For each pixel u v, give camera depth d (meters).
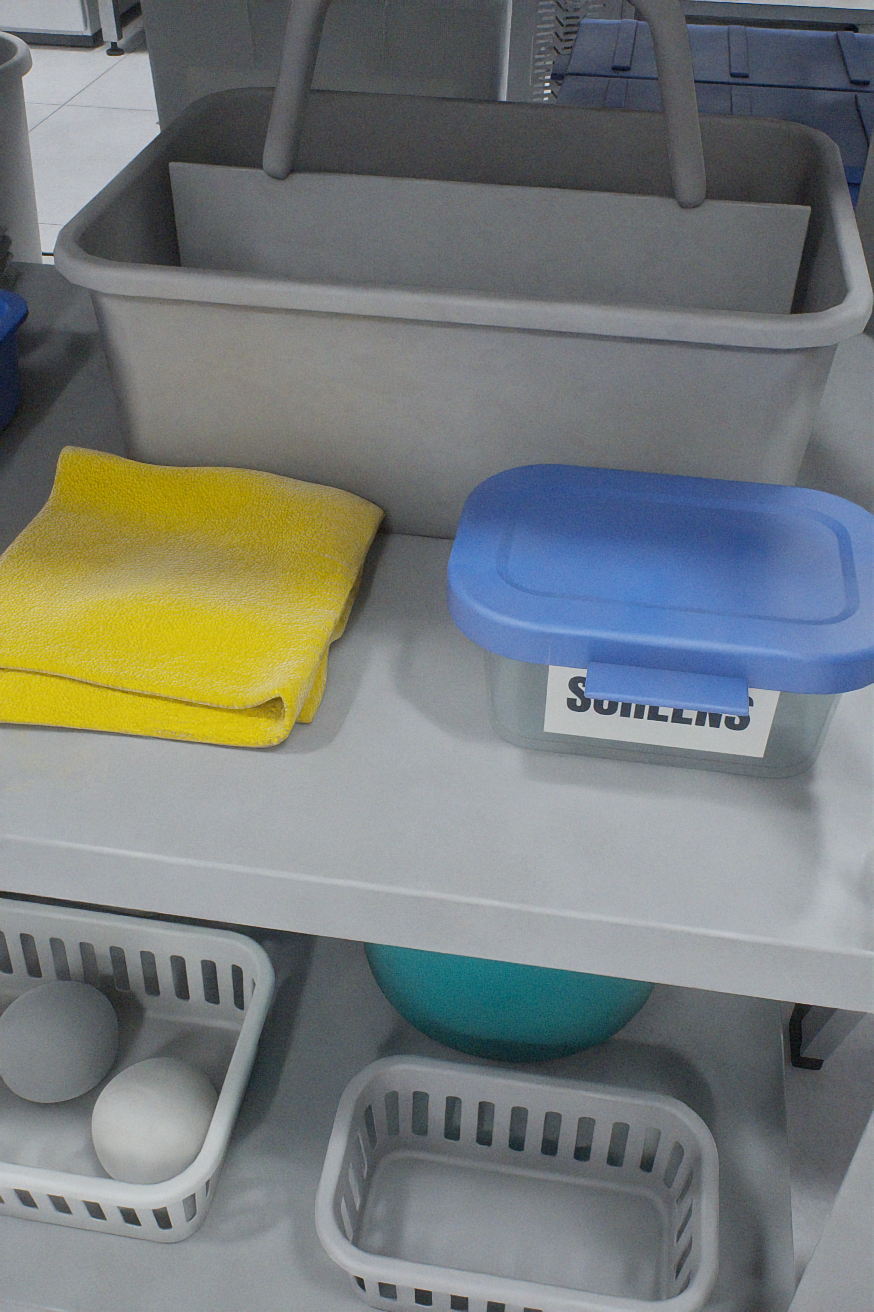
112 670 0.460
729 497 0.454
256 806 0.432
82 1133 0.742
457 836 0.422
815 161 0.605
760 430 0.490
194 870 0.415
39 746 0.453
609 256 0.566
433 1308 0.653
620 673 0.396
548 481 0.460
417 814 0.430
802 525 0.443
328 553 0.499
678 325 0.457
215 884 0.417
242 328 0.496
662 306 0.460
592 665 0.399
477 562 0.421
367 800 0.434
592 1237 0.699
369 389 0.506
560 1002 0.730
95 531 0.532
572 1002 0.733
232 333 0.498
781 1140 0.748
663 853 0.418
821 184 0.576
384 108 0.651
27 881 0.433
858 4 2.624
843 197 0.547
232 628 0.470
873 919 0.398
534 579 0.417
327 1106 0.762
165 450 0.543
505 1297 0.602
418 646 0.498
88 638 0.471
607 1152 0.707
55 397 0.649
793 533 0.439
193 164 0.571
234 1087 0.682
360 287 0.470
